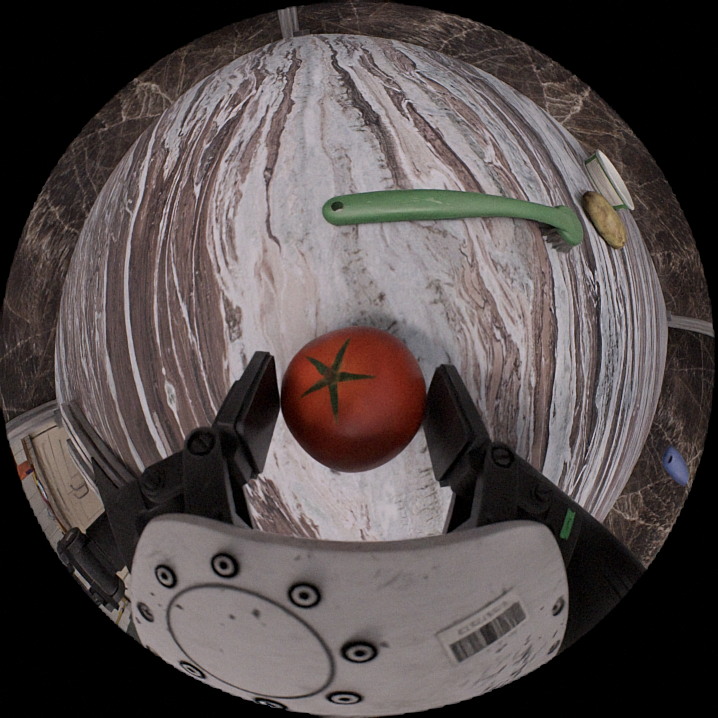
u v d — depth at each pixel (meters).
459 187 0.154
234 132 0.135
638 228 0.156
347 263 0.160
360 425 0.079
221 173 0.143
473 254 0.162
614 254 0.165
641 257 0.166
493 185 0.154
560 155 0.143
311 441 0.084
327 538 0.190
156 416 0.168
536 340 0.173
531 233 0.161
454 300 0.166
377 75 0.126
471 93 0.130
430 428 0.095
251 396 0.070
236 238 0.154
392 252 0.161
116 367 0.160
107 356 0.158
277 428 0.173
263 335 0.164
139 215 0.140
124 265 0.147
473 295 0.166
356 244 0.159
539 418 0.184
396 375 0.084
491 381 0.176
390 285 0.164
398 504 0.187
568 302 0.170
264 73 0.113
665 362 0.208
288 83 0.124
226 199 0.148
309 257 0.159
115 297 0.151
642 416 0.212
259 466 0.074
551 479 0.197
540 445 0.188
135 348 0.159
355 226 0.157
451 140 0.146
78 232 0.117
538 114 0.128
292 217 0.154
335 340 0.094
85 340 0.152
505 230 0.160
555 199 0.155
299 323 0.164
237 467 0.060
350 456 0.079
